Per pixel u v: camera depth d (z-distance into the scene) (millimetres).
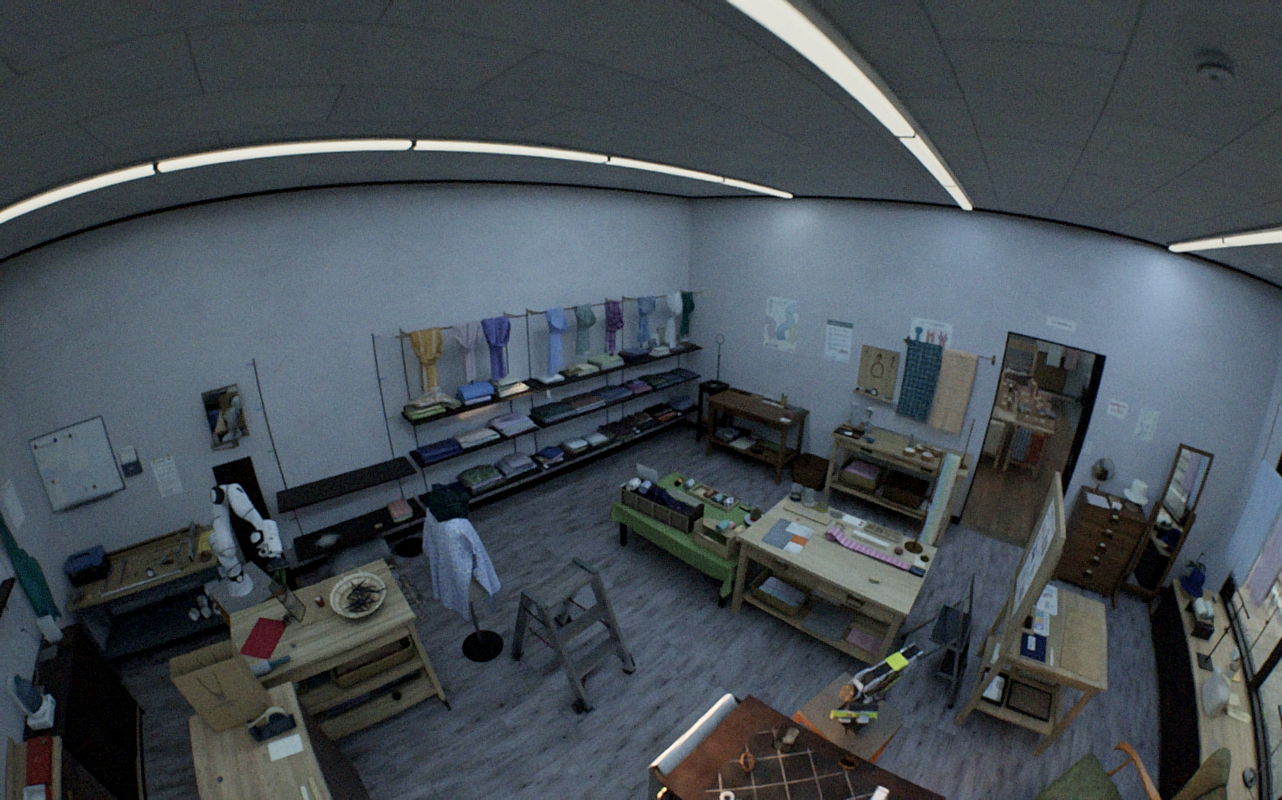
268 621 1648
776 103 1458
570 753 2013
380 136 1644
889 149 1906
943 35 695
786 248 4776
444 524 2233
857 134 1737
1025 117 1001
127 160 803
